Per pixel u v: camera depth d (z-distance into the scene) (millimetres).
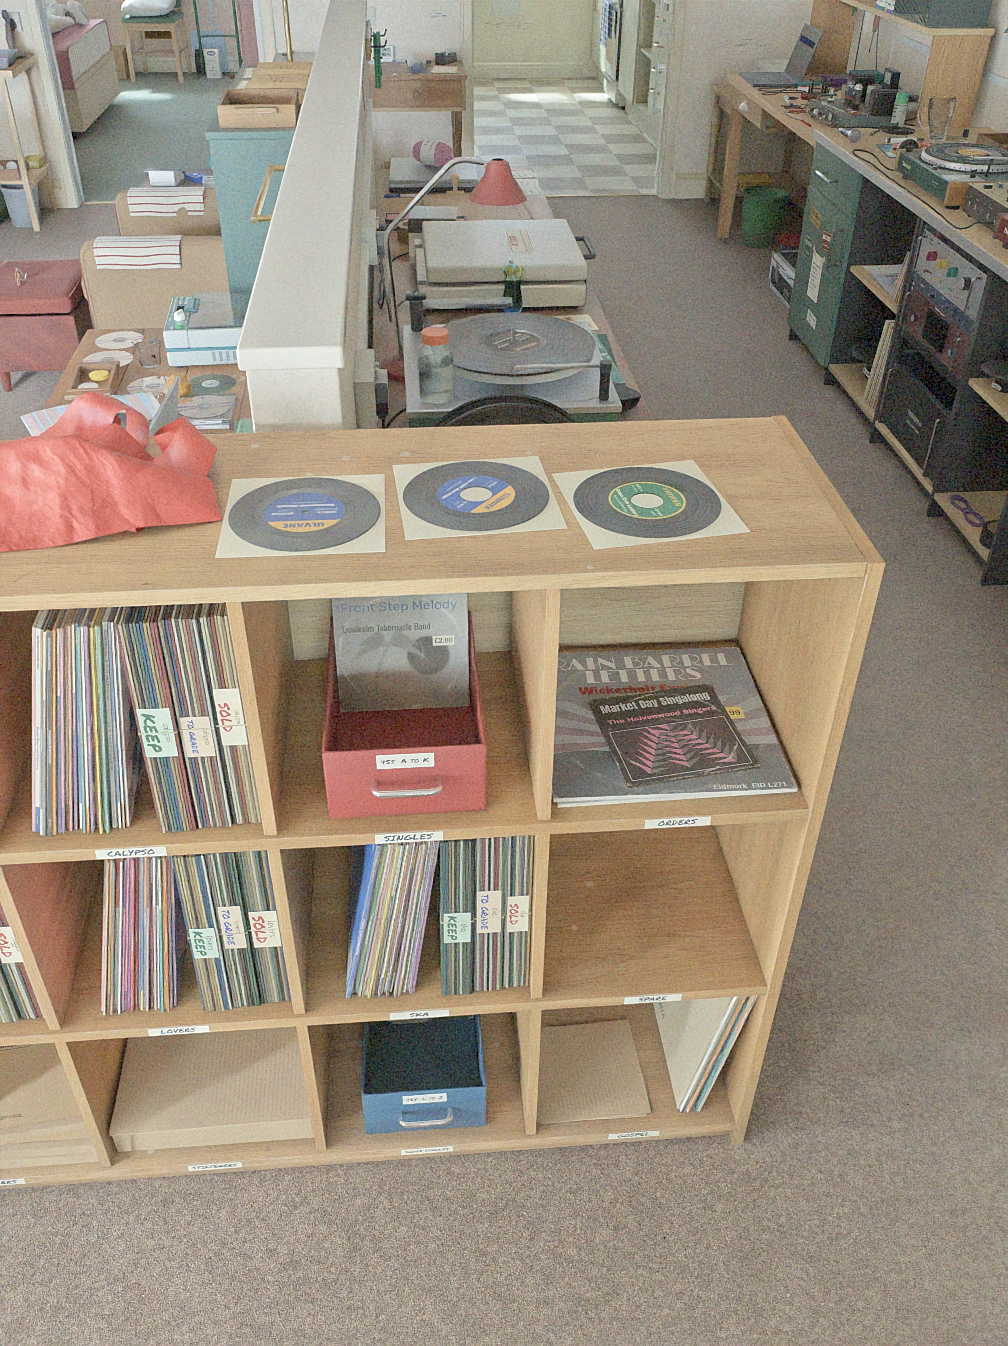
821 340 4482
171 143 7782
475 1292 1729
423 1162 1896
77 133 8006
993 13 4431
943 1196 1856
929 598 3286
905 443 3842
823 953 2252
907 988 2186
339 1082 1947
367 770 1393
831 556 1244
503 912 1562
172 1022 1618
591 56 9744
